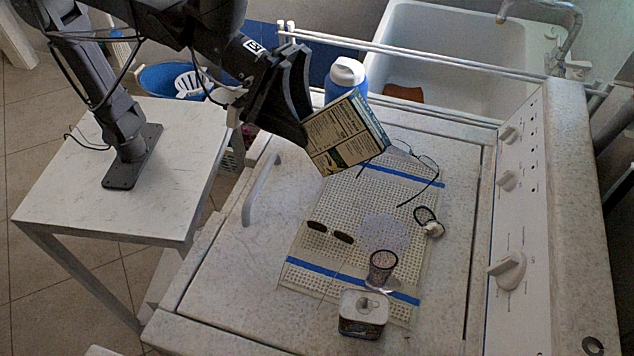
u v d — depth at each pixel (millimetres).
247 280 722
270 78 535
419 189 849
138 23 543
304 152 915
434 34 1506
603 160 752
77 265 1006
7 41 2412
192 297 701
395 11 1463
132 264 1732
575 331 497
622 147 709
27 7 599
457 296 706
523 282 612
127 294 1648
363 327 599
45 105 2363
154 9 512
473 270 738
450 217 809
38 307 1609
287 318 680
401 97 1595
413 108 1029
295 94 575
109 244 1791
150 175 890
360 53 1846
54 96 2414
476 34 1457
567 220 599
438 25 1477
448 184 862
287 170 882
